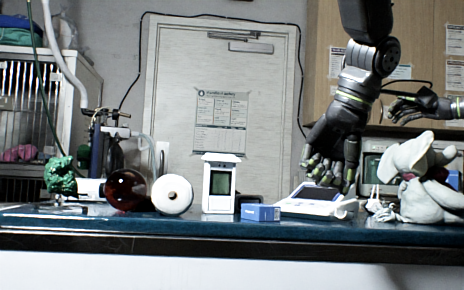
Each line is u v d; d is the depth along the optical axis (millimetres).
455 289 881
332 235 903
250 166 3567
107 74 3449
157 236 844
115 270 831
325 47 3265
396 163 1104
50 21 2372
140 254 835
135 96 3455
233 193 1078
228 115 3581
